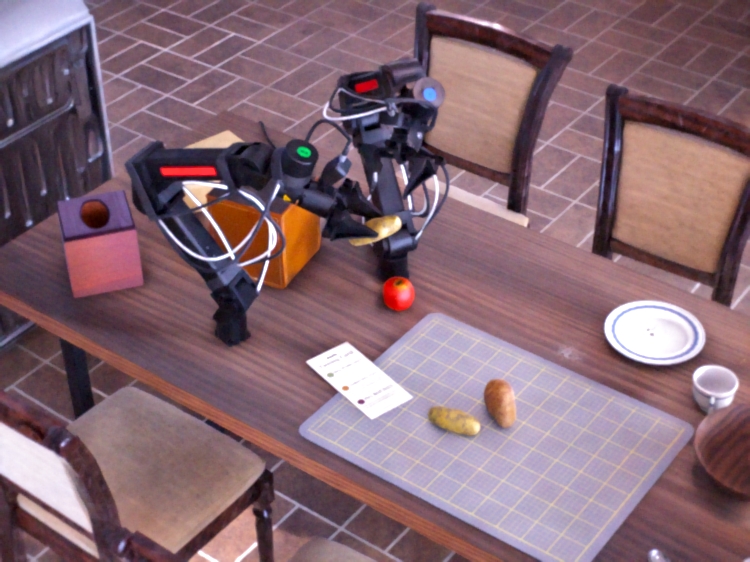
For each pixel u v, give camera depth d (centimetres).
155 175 251.9
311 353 267.5
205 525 274.6
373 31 545.3
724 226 312.1
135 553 208.6
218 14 560.1
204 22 554.3
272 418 252.6
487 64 346.3
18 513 279.0
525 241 297.0
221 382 260.8
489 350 267.0
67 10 357.4
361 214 247.0
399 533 329.9
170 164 248.6
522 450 244.5
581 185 452.8
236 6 565.9
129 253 279.9
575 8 561.3
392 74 251.0
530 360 264.4
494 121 350.1
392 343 269.7
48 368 380.5
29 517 276.8
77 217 279.9
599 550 225.2
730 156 306.1
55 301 281.7
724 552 224.6
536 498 234.9
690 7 562.2
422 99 244.5
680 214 317.1
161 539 266.5
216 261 260.5
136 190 253.4
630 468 240.4
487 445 245.7
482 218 304.3
